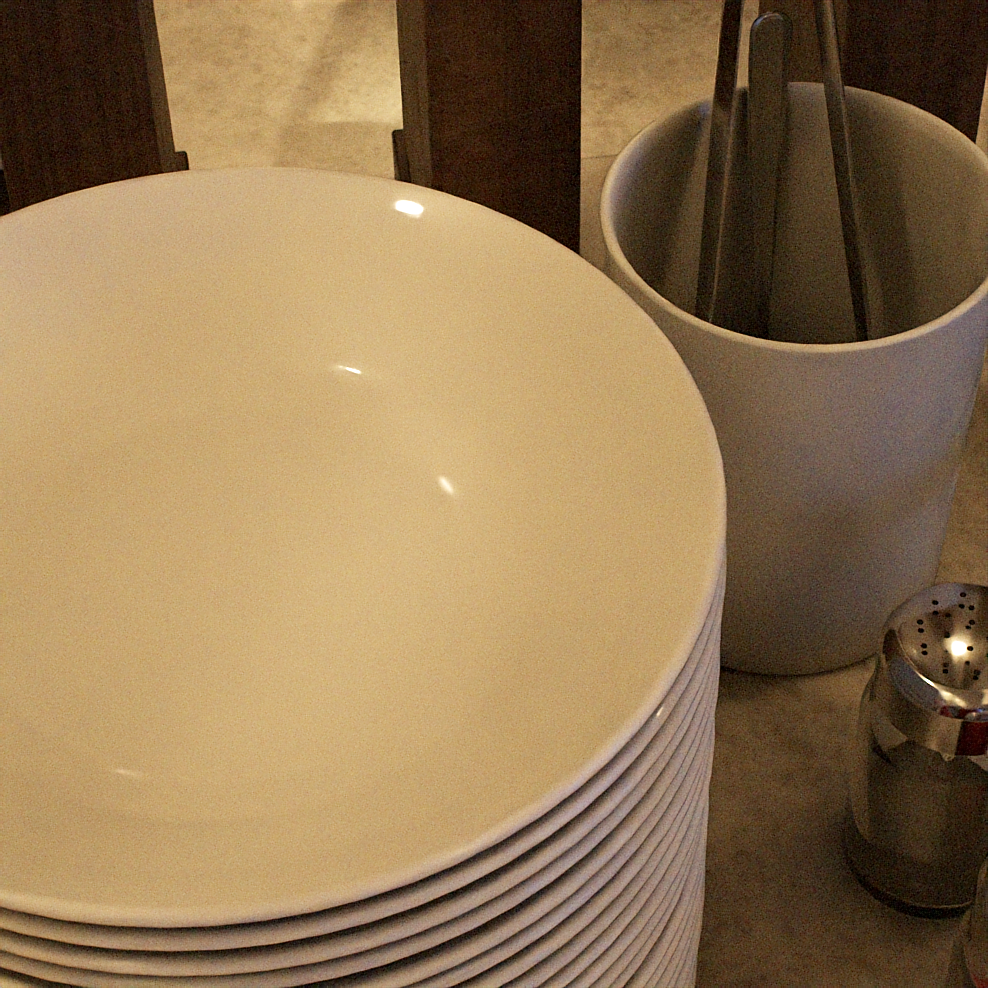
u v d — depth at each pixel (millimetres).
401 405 433
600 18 831
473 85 567
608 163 701
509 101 572
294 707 390
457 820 352
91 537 415
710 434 397
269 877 347
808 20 609
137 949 342
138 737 386
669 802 389
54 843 358
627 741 357
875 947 522
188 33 829
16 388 430
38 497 422
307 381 437
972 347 512
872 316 583
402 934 350
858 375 496
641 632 376
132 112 559
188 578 409
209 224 443
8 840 356
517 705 379
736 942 523
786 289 586
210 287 442
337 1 840
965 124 597
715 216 537
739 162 558
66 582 408
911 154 546
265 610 404
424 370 433
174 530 416
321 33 828
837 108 538
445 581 407
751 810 547
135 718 389
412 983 360
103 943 342
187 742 385
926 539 555
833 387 498
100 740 386
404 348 435
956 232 545
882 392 502
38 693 393
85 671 395
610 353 417
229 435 431
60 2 535
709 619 380
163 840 363
